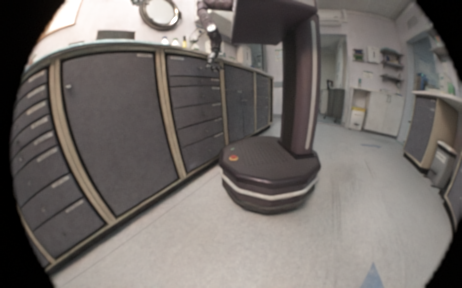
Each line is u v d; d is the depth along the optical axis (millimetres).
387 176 705
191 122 749
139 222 524
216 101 899
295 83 538
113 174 409
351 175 813
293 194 500
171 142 666
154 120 549
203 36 1137
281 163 589
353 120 2039
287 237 472
